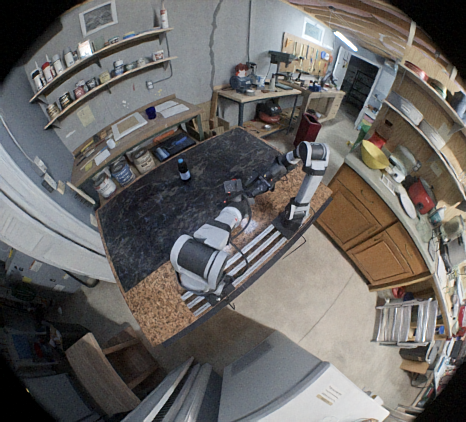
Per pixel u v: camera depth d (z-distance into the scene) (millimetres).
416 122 362
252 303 1228
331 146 2303
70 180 746
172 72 973
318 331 1073
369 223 922
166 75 976
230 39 907
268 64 1434
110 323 1033
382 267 939
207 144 1079
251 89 1356
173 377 655
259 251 700
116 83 726
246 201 441
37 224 332
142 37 453
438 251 473
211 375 819
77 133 779
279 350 730
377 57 1029
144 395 631
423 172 580
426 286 759
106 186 1012
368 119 2373
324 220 1359
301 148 440
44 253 428
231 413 323
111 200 851
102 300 1135
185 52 854
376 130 744
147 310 576
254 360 785
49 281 718
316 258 1407
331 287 1265
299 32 989
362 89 3184
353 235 1124
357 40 906
